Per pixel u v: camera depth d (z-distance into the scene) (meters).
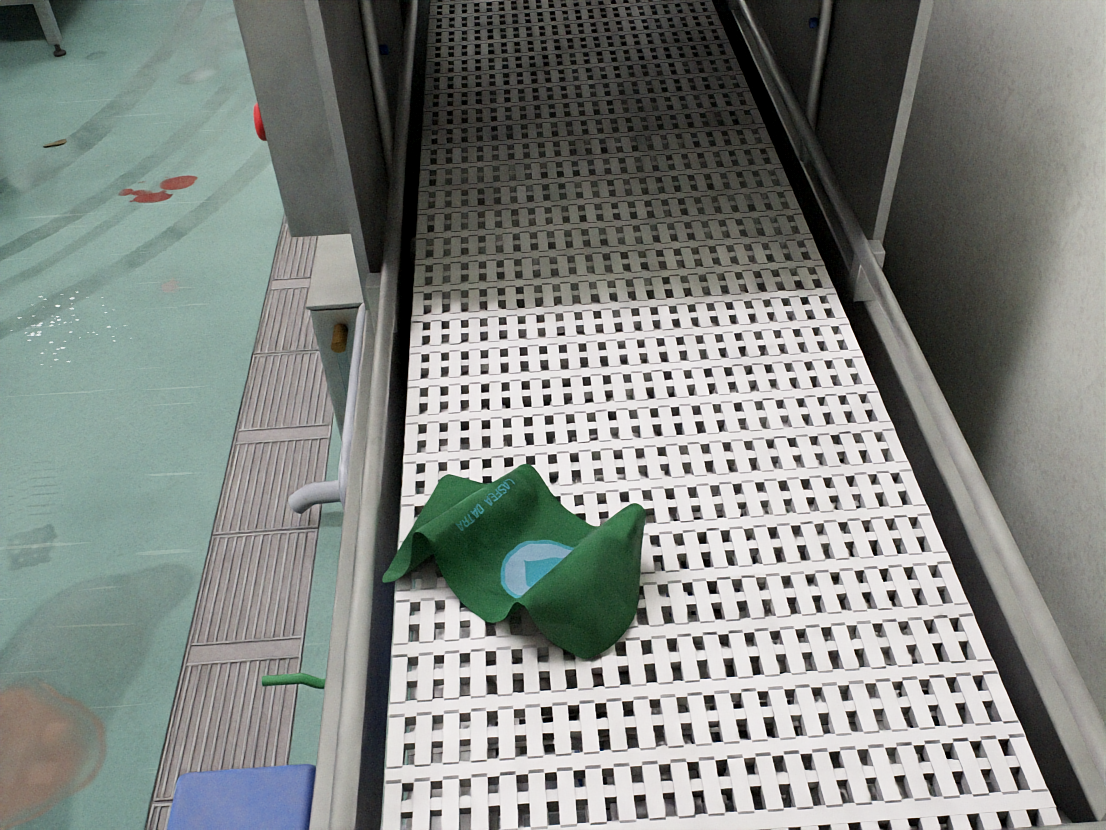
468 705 0.762
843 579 0.830
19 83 3.357
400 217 1.118
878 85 1.040
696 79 1.457
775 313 1.076
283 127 1.031
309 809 0.722
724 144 1.326
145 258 2.615
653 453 0.939
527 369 1.178
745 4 1.470
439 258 1.170
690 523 0.878
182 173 2.909
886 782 0.707
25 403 2.238
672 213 1.217
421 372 1.041
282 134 1.036
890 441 0.938
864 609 0.809
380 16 1.327
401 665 0.789
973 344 1.298
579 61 1.511
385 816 0.704
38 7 3.379
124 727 1.667
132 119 3.150
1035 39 1.095
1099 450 1.025
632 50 1.531
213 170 2.914
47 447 2.138
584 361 1.044
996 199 1.209
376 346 0.958
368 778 0.801
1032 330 1.145
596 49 1.538
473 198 1.257
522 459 0.940
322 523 1.961
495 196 1.260
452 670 0.784
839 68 1.159
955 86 1.299
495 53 1.541
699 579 0.836
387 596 0.962
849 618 0.804
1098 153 0.991
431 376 1.026
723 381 1.004
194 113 3.163
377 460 0.853
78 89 3.310
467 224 1.223
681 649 0.790
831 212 1.213
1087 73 1.001
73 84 3.337
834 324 1.060
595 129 1.366
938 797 0.699
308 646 1.764
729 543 0.862
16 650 1.782
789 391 0.991
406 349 1.247
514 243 1.187
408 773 0.726
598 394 0.998
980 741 0.728
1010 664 0.802
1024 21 1.115
